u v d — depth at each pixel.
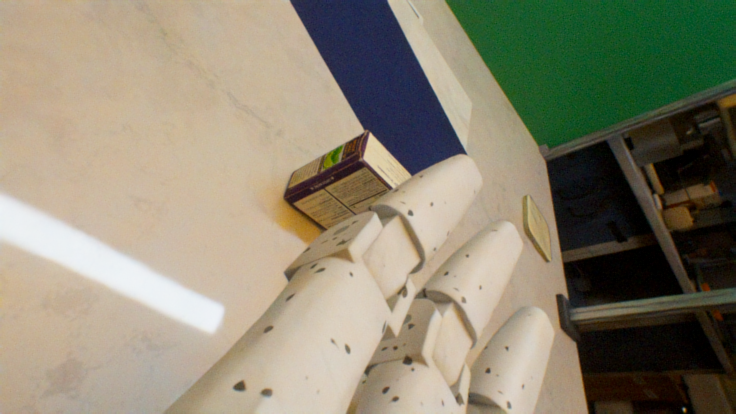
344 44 0.396
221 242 0.222
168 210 0.205
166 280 0.193
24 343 0.148
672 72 0.754
